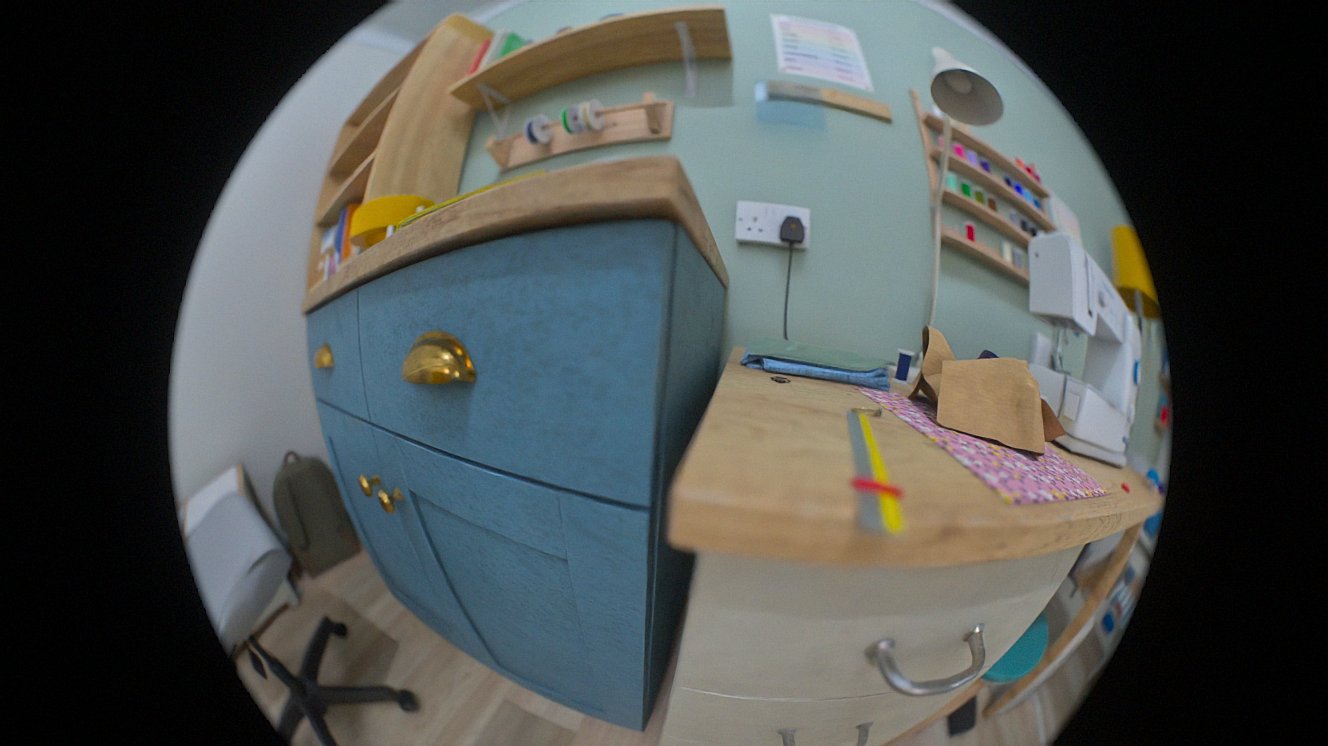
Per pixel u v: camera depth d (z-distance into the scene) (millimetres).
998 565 96
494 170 601
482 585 315
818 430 165
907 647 128
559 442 198
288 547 467
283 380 520
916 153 367
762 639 145
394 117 276
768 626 141
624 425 183
